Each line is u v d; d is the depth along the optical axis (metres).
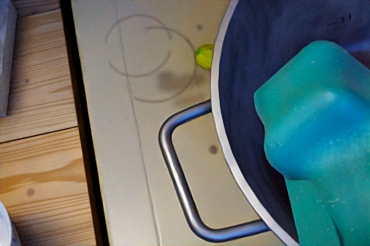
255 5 0.429
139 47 0.544
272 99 0.088
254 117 0.459
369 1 0.493
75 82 0.616
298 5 0.467
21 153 0.570
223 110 0.389
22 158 0.568
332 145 0.081
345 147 0.081
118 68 0.538
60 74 0.597
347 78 0.084
